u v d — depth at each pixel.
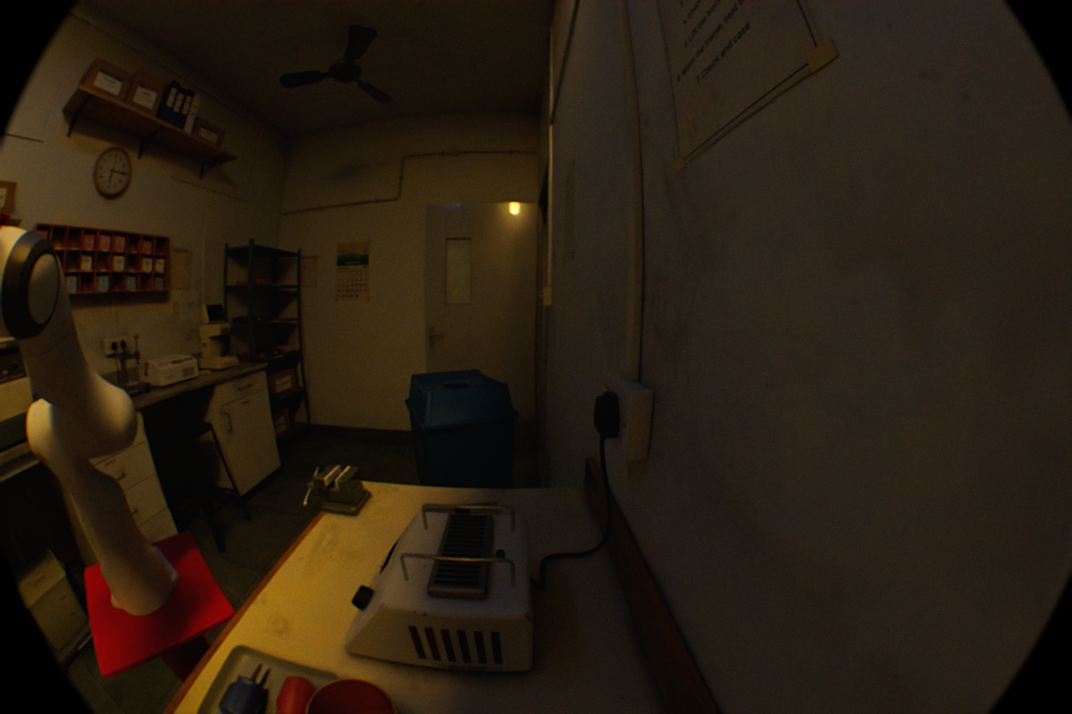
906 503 0.079
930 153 0.061
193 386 1.217
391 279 2.792
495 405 1.684
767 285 0.189
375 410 2.926
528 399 2.857
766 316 0.191
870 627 0.072
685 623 0.247
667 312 0.349
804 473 0.148
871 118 0.086
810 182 0.139
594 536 0.518
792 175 0.152
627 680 0.246
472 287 2.708
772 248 0.181
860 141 0.097
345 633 0.277
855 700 0.055
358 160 2.619
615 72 0.468
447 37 1.611
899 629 0.056
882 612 0.070
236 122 1.692
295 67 1.528
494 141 2.698
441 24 1.475
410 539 0.340
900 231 0.087
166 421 1.307
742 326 0.218
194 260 1.595
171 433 1.059
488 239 2.668
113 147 0.618
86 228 0.574
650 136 0.361
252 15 0.877
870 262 0.107
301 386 2.843
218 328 1.585
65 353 0.131
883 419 0.100
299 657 0.219
